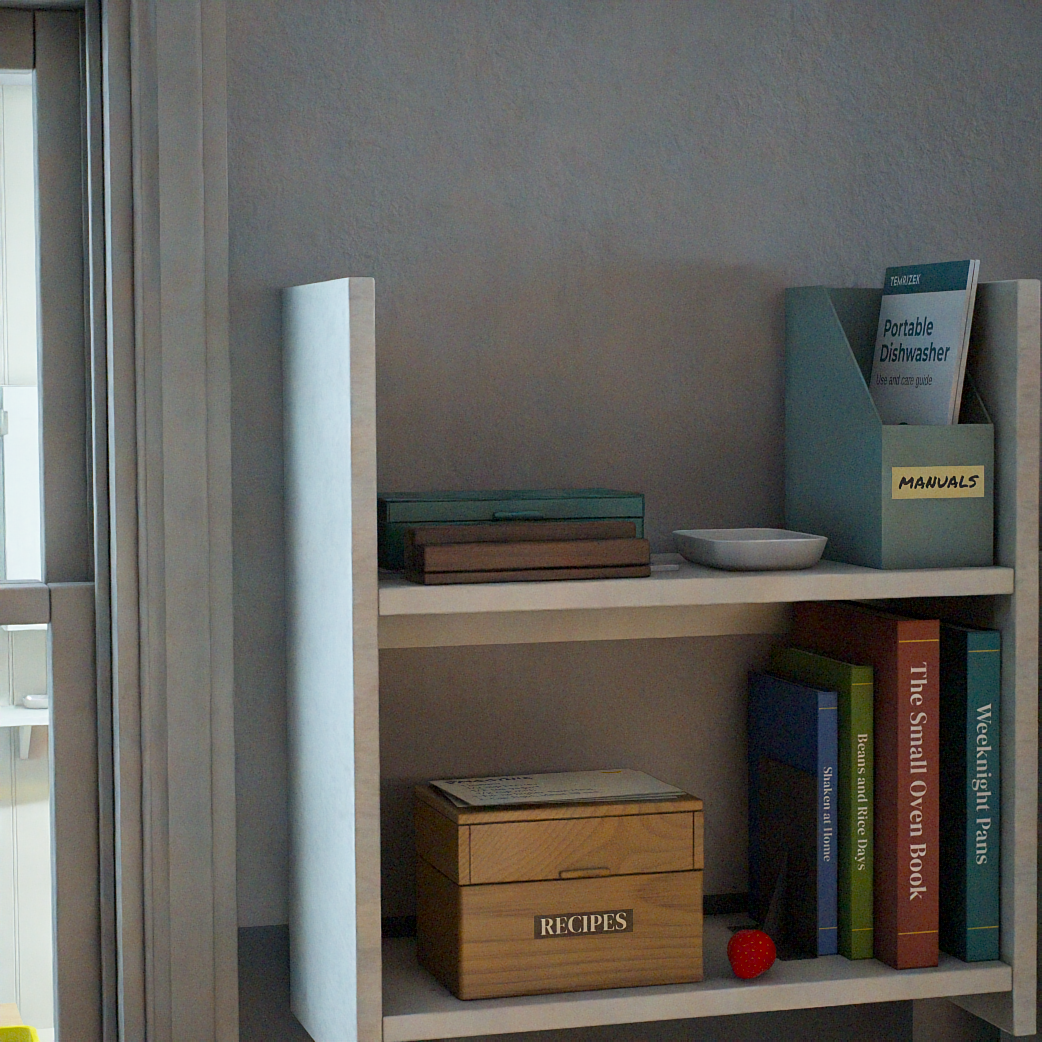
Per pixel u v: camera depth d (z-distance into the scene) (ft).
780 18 6.284
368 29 5.993
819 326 6.028
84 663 6.044
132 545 5.899
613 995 5.545
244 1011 6.039
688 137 6.233
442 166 6.062
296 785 5.924
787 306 6.217
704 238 6.259
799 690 5.962
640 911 5.603
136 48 5.810
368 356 5.281
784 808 6.046
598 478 6.216
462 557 5.407
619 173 6.188
